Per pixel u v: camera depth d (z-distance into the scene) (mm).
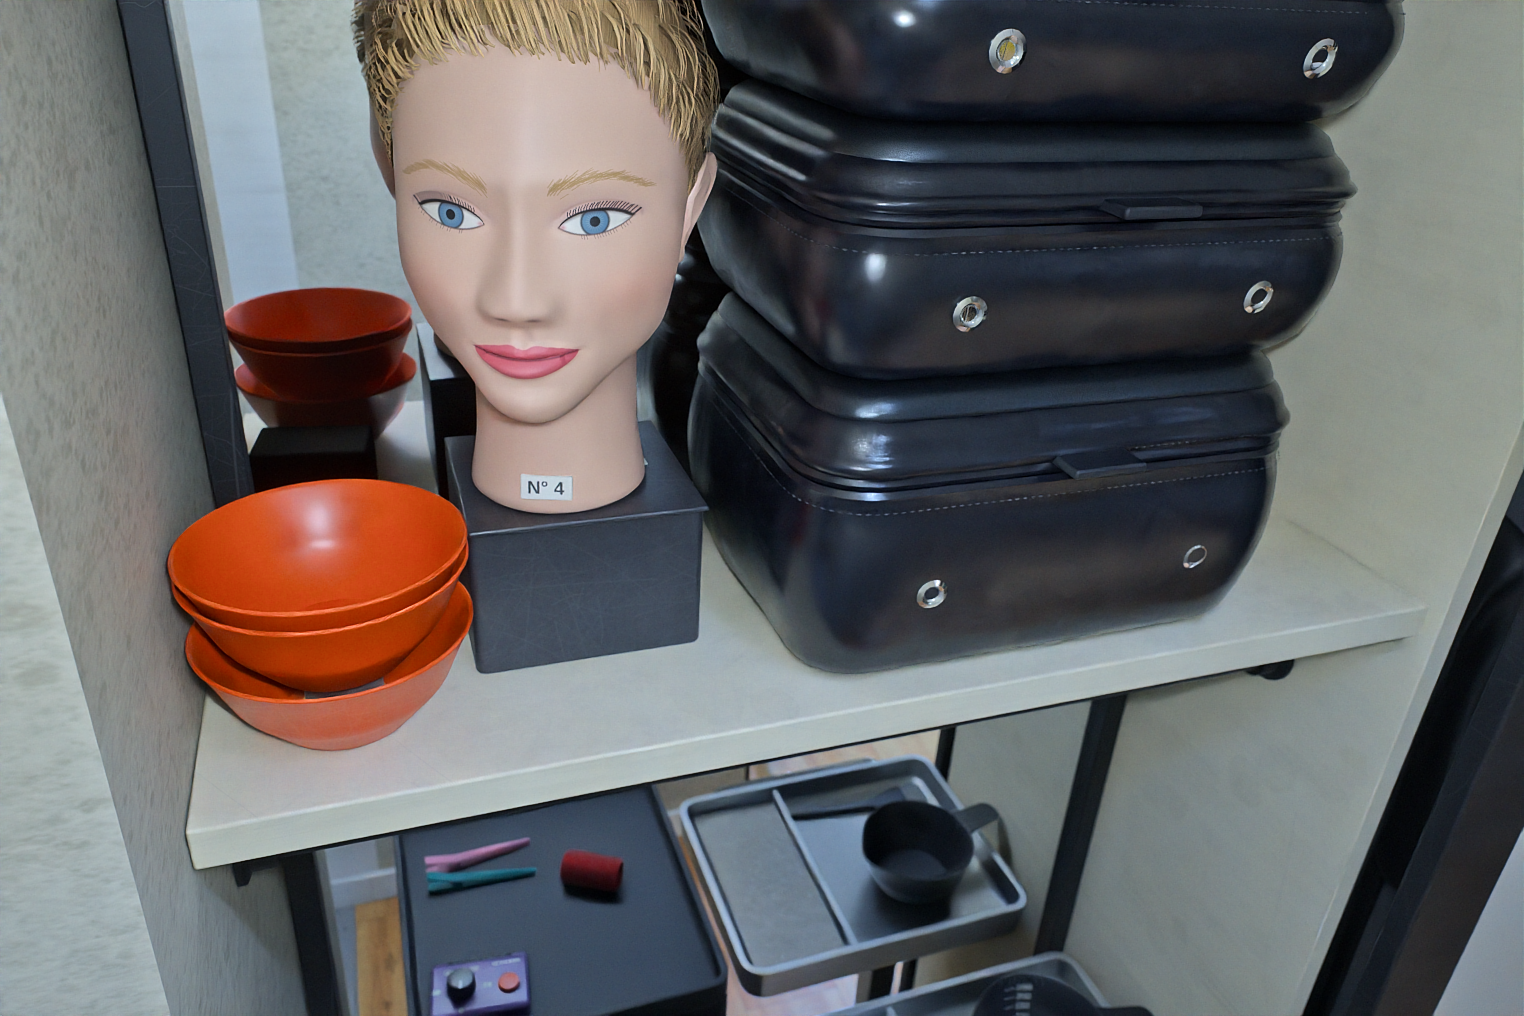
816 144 523
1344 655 815
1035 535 599
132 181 560
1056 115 513
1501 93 663
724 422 671
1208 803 972
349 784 533
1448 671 949
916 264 506
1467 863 784
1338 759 831
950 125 510
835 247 507
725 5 582
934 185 495
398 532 591
